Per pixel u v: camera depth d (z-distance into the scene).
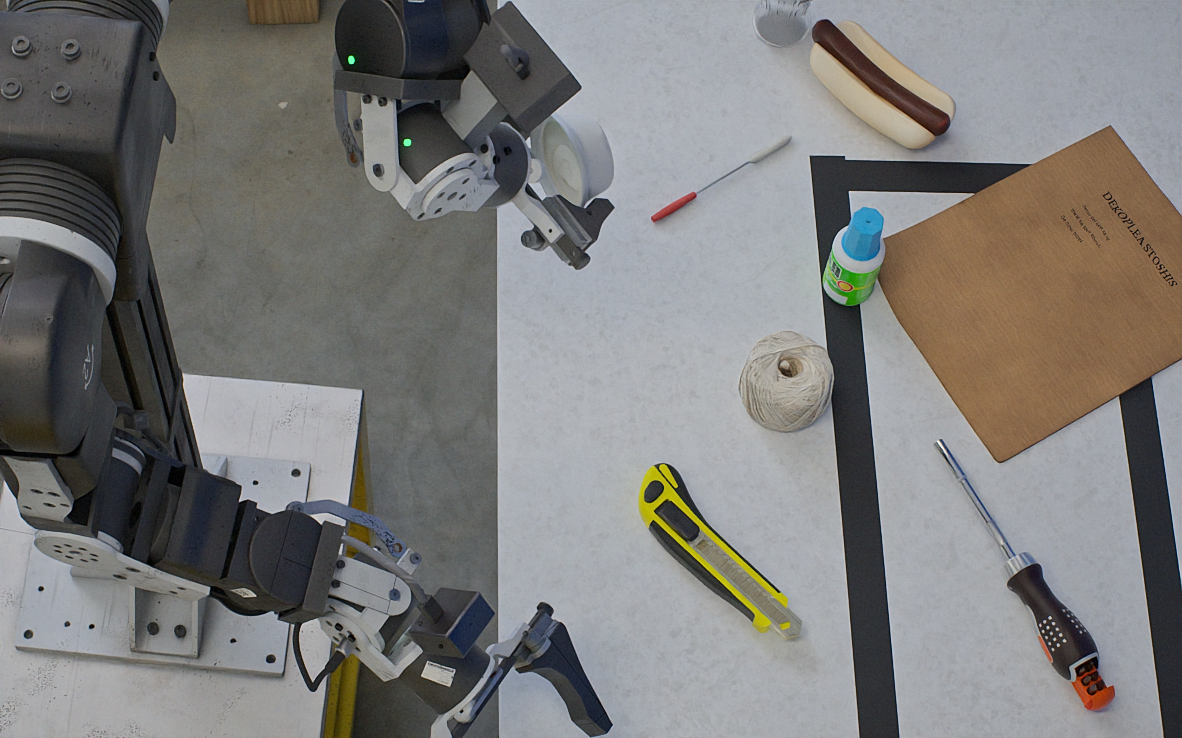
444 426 2.544
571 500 1.743
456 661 1.544
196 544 1.457
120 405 1.442
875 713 1.681
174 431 1.668
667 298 1.828
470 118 1.382
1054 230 1.877
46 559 1.931
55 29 1.278
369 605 1.513
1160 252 1.873
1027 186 1.895
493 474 2.522
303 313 2.597
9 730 1.870
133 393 1.599
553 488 1.747
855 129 1.914
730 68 1.933
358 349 2.581
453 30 1.357
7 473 1.353
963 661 1.704
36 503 1.379
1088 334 1.834
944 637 1.712
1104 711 1.692
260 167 2.681
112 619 1.911
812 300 1.836
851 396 1.799
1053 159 1.909
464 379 2.572
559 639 1.605
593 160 1.531
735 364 1.805
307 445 2.007
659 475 1.738
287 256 2.629
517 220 1.852
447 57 1.363
